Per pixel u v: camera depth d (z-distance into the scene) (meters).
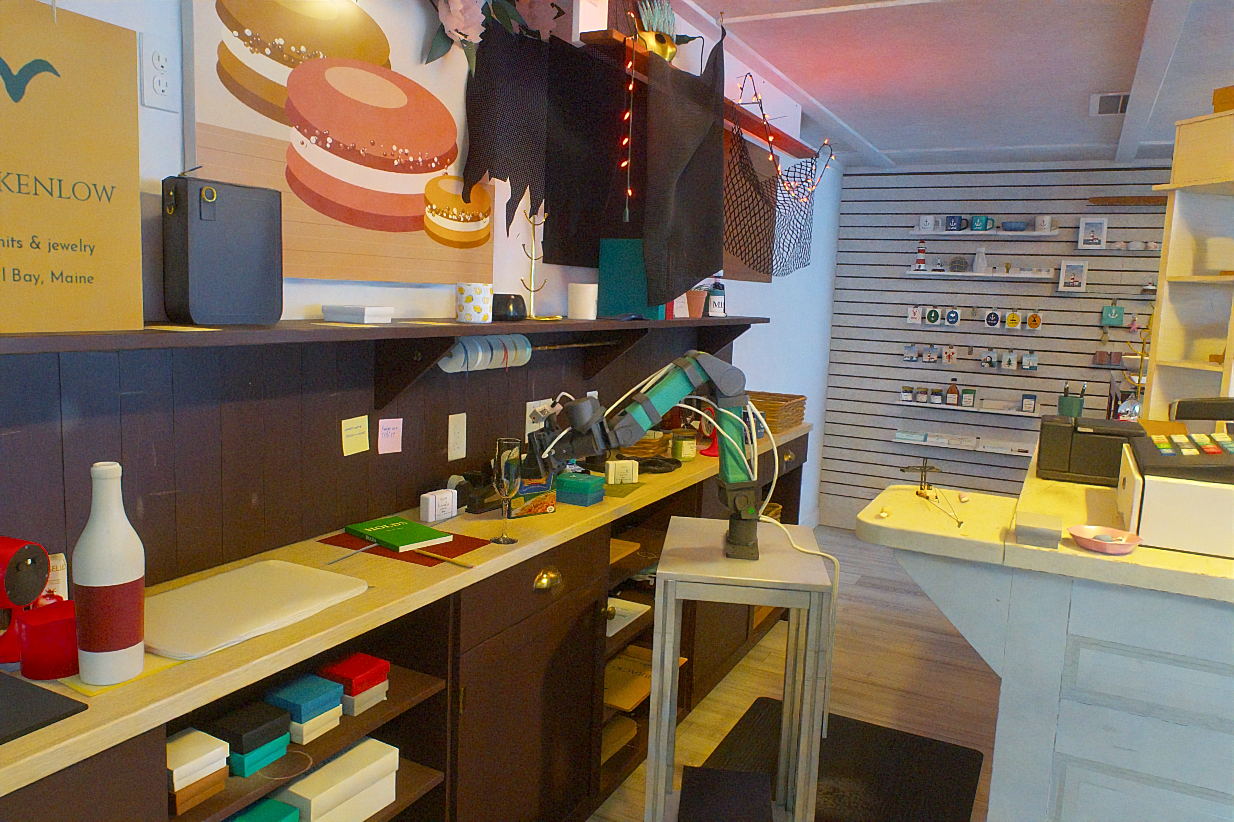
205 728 1.376
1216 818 1.302
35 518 1.335
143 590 1.170
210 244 1.423
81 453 1.388
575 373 2.745
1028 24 2.562
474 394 2.289
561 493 2.225
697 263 2.572
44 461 1.339
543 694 2.021
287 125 1.647
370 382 1.945
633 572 2.435
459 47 1.994
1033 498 1.662
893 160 5.118
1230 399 1.757
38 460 1.331
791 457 3.564
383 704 1.600
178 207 1.394
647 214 2.306
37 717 1.044
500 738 1.876
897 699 3.243
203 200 1.402
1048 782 1.402
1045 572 1.318
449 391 2.197
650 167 2.271
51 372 1.335
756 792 2.132
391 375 1.931
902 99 3.573
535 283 2.505
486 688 1.810
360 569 1.651
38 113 1.092
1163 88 3.225
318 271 1.747
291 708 1.448
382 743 1.638
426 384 2.115
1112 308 4.803
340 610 1.443
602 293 2.768
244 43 1.548
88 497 1.405
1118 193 4.791
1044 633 1.383
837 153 4.896
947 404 5.206
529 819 2.019
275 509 1.743
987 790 2.658
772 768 2.722
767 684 3.323
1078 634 1.362
